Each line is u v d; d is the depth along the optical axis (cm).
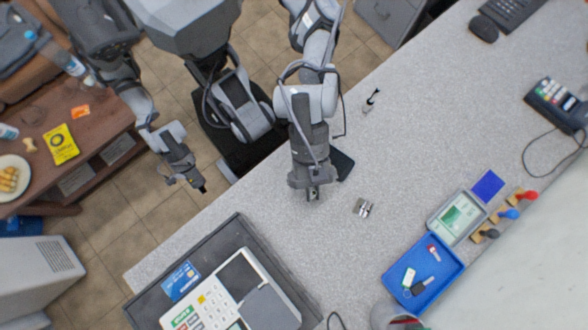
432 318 66.0
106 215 164.2
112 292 155.6
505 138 79.4
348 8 193.5
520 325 47.8
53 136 126.0
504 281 59.1
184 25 59.4
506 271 61.2
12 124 130.2
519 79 83.1
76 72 123.9
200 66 89.0
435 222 74.0
